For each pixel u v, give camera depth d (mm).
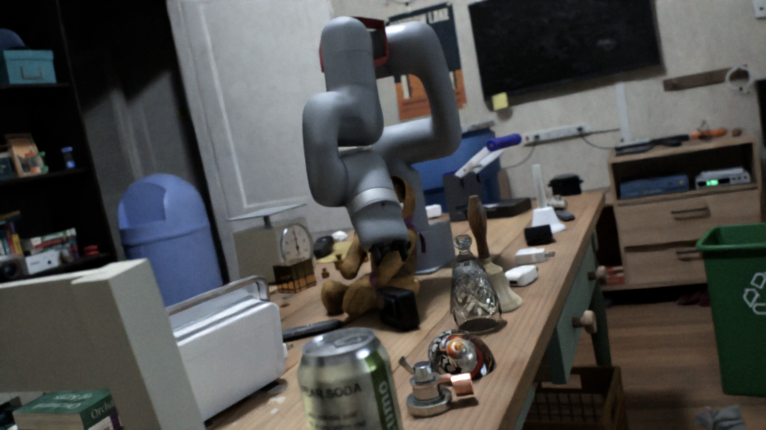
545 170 3387
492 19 3265
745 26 2865
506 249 1209
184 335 633
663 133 3112
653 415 1891
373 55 995
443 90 1036
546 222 1278
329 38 924
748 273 1778
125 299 367
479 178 1741
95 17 4502
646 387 2084
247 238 1325
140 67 4427
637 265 2824
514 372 624
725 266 1816
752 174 2667
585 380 1700
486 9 3268
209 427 638
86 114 4318
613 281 2927
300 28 3064
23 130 2355
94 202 2310
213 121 3403
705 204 2627
